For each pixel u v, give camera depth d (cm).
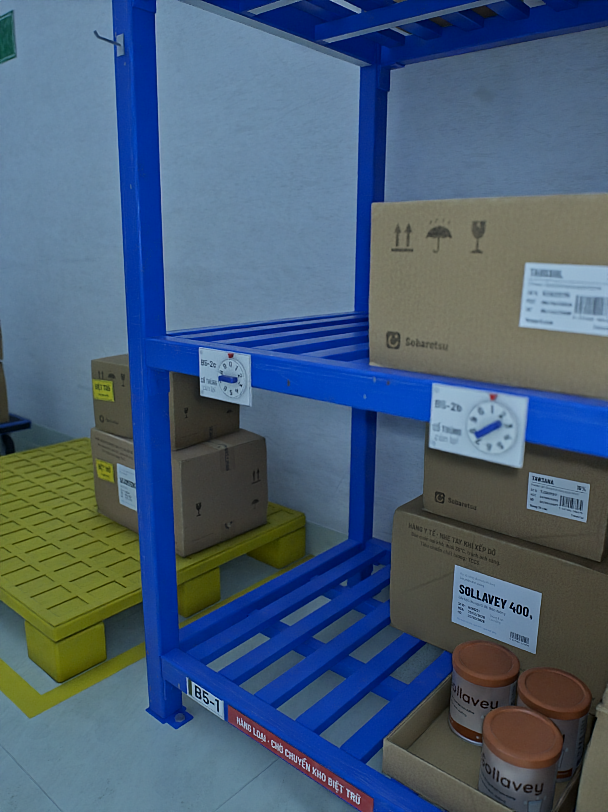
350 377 80.1
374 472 167.8
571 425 63.2
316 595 144.9
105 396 174.7
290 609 138.3
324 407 182.7
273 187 181.2
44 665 137.3
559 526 106.0
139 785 109.1
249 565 187.5
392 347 78.9
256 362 90.5
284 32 121.9
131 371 110.9
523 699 92.1
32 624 137.9
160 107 206.6
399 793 89.8
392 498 172.4
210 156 195.5
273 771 112.6
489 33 126.1
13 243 285.8
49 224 263.0
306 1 114.2
